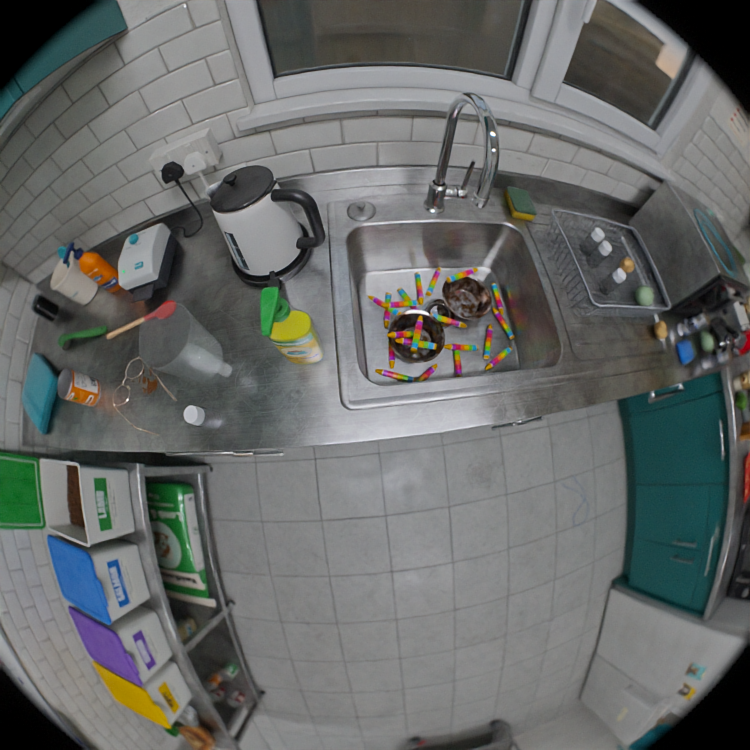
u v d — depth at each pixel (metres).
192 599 1.043
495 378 0.547
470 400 0.541
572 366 0.548
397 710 1.002
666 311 0.581
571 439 1.385
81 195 0.415
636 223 0.603
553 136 0.463
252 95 0.394
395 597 1.232
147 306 0.611
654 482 0.996
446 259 0.783
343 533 1.321
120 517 0.688
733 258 0.342
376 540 1.310
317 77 0.381
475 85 0.397
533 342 0.672
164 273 0.598
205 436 0.536
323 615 1.211
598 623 1.064
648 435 1.082
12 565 0.289
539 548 1.255
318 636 1.176
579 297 0.593
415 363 0.756
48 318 0.596
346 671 1.108
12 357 0.515
